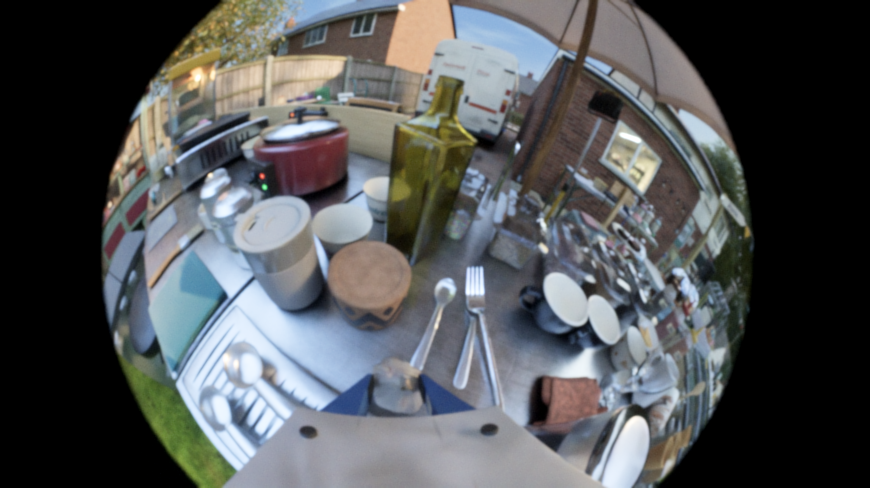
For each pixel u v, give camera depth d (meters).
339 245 0.243
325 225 0.285
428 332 0.233
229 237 0.182
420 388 0.144
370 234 0.337
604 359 0.245
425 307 0.266
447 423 0.055
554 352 0.248
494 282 0.323
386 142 0.516
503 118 3.619
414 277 0.296
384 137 0.508
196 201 0.283
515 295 0.312
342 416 0.054
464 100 3.667
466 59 2.971
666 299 0.294
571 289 0.275
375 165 0.531
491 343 0.246
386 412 0.165
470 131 4.015
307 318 0.214
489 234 0.412
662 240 2.176
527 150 2.772
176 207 0.245
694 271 3.637
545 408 0.185
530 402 0.192
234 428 0.069
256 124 0.449
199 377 0.089
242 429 0.077
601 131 1.954
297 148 0.284
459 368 0.211
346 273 0.197
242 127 0.401
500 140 6.152
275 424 0.105
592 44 0.559
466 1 0.666
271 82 1.732
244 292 0.205
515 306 0.297
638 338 0.230
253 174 0.288
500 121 3.691
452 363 0.219
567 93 0.462
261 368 0.124
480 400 0.190
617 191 1.118
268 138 0.264
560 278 0.278
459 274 0.319
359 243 0.227
